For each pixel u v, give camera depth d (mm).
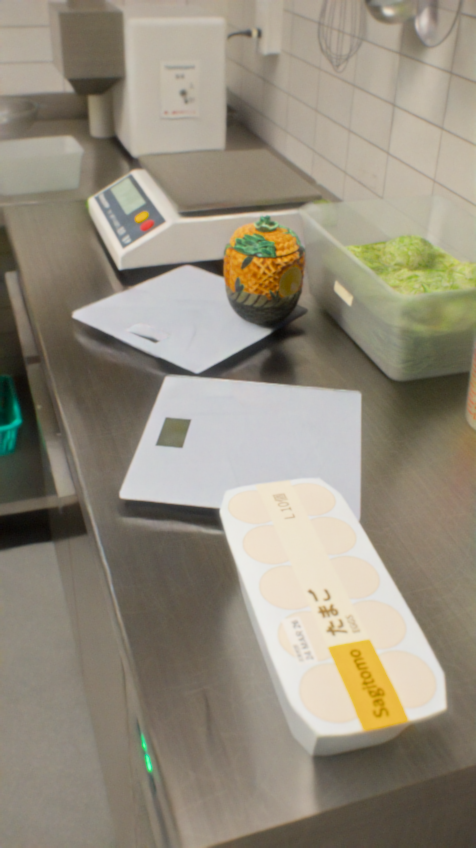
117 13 1537
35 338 1119
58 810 1418
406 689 519
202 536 739
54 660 1687
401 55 1267
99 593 907
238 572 667
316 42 1544
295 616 567
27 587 1857
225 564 710
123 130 1706
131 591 680
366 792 536
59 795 1441
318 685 519
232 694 597
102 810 1420
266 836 518
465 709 592
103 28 1543
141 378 968
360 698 512
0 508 1823
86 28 1534
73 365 989
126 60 1579
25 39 1877
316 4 1520
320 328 1091
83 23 1528
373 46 1344
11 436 1935
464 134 1142
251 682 606
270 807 525
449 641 645
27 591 1847
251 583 594
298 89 1654
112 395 935
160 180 1276
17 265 1277
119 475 811
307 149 1656
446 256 1115
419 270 1075
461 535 751
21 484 1878
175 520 756
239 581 693
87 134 1869
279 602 578
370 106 1384
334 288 1066
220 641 638
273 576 599
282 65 1713
